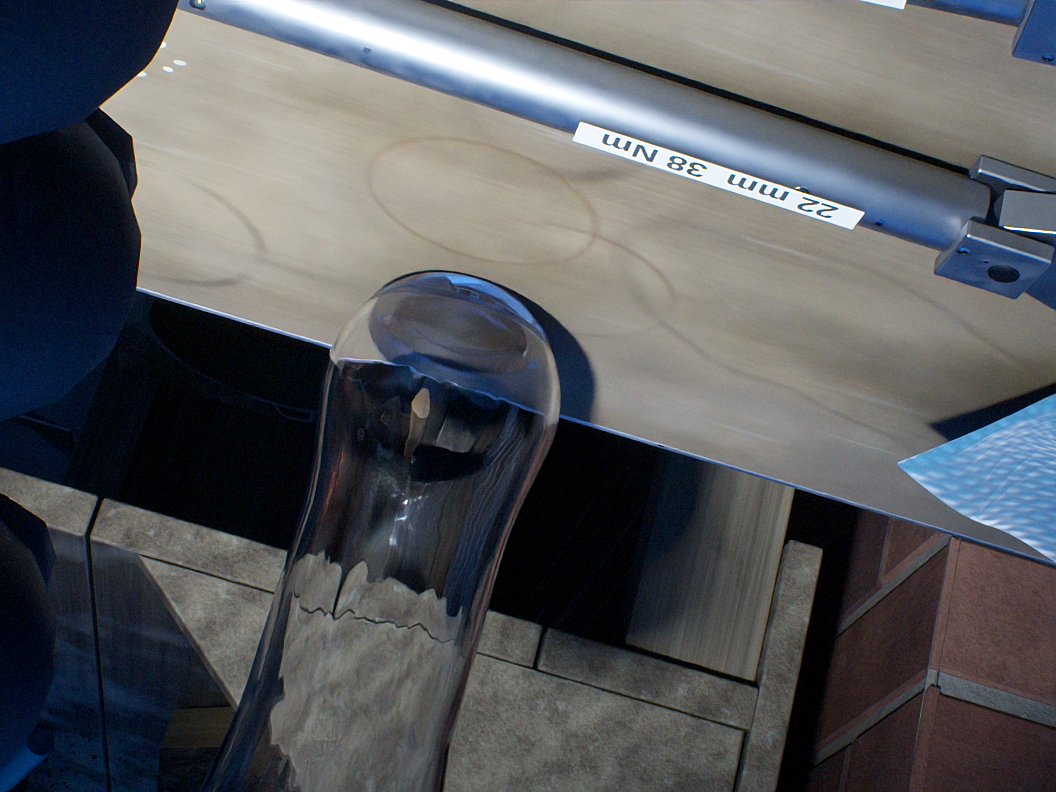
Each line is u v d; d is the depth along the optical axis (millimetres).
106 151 82
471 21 471
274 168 574
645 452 2135
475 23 471
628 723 951
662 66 482
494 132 527
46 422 3407
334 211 588
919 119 476
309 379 2099
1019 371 576
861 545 1120
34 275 76
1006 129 471
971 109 468
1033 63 447
